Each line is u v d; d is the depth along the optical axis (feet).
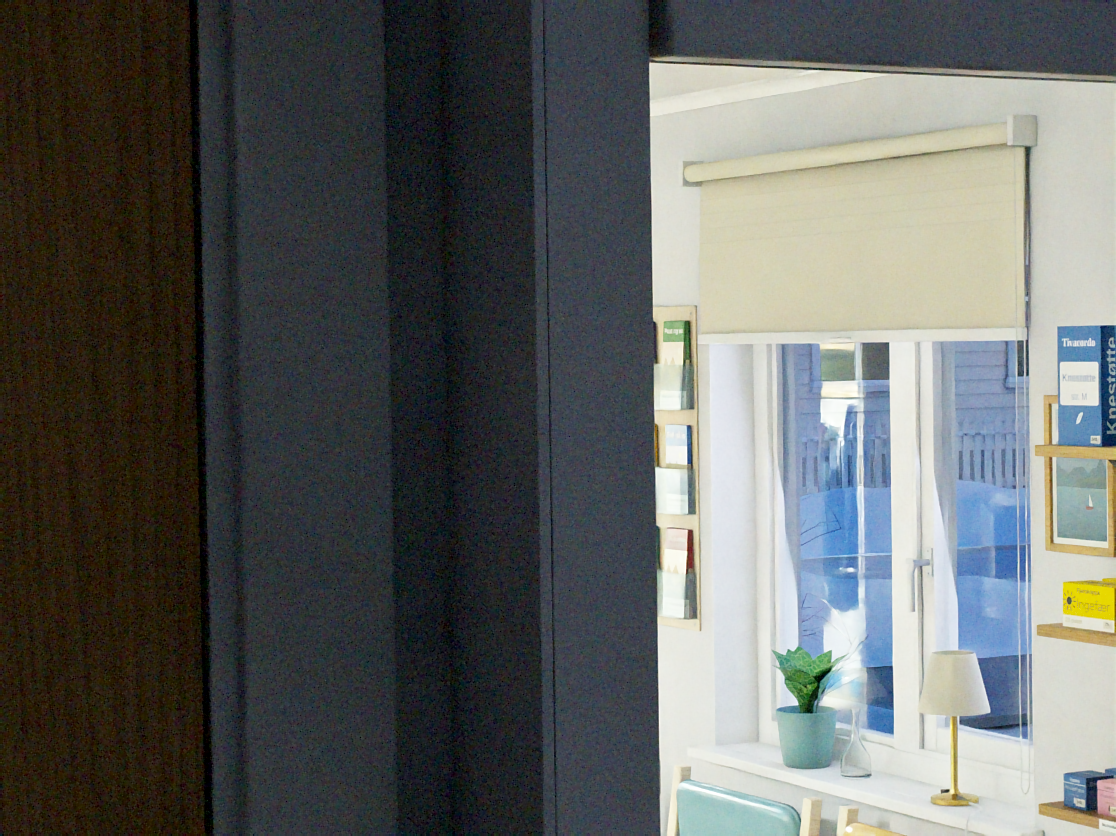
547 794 3.341
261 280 3.397
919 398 17.965
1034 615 16.188
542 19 3.320
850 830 17.034
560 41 3.332
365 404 3.471
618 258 3.378
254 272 3.392
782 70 18.054
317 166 3.432
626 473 3.389
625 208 3.382
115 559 3.339
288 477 3.420
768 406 19.666
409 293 3.546
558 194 3.335
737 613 19.784
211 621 3.404
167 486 3.371
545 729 3.338
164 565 3.371
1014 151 15.977
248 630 3.398
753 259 18.927
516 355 3.372
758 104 18.923
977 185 16.518
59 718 3.307
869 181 17.603
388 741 3.495
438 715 3.577
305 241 3.426
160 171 3.359
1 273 3.262
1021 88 16.166
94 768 3.330
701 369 19.751
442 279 3.569
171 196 3.367
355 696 3.471
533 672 3.352
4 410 3.266
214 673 3.406
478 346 3.473
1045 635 14.695
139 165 3.346
